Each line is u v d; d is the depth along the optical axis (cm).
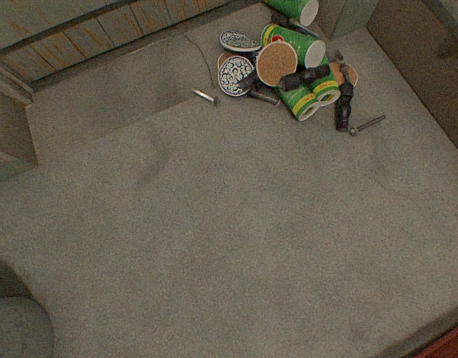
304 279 54.5
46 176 62.8
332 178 60.1
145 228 58.6
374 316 52.2
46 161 63.9
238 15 73.7
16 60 62.1
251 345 51.6
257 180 60.6
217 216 58.8
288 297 53.7
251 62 63.7
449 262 54.3
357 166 60.6
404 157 60.8
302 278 54.6
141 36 71.6
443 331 50.9
